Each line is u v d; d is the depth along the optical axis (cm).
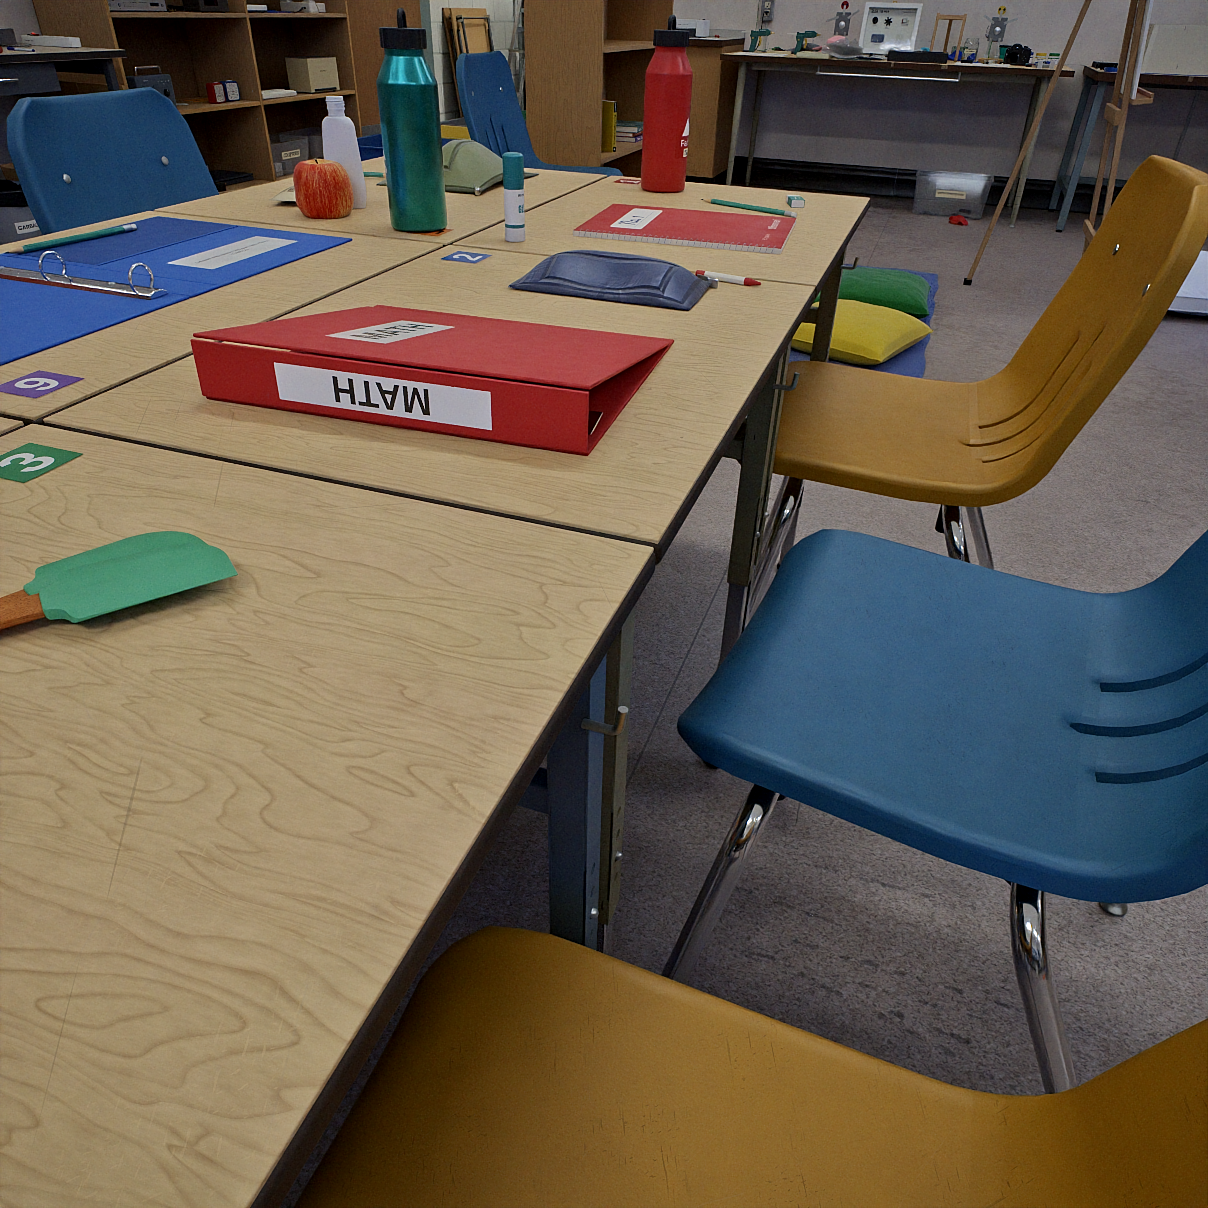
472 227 115.5
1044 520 201.8
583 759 53.9
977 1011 101.7
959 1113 47.9
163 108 158.3
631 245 109.4
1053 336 130.0
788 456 117.1
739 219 121.2
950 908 113.4
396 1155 45.9
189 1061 24.5
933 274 387.1
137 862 30.1
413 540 48.4
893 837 67.2
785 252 108.5
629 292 88.5
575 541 48.8
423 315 79.7
